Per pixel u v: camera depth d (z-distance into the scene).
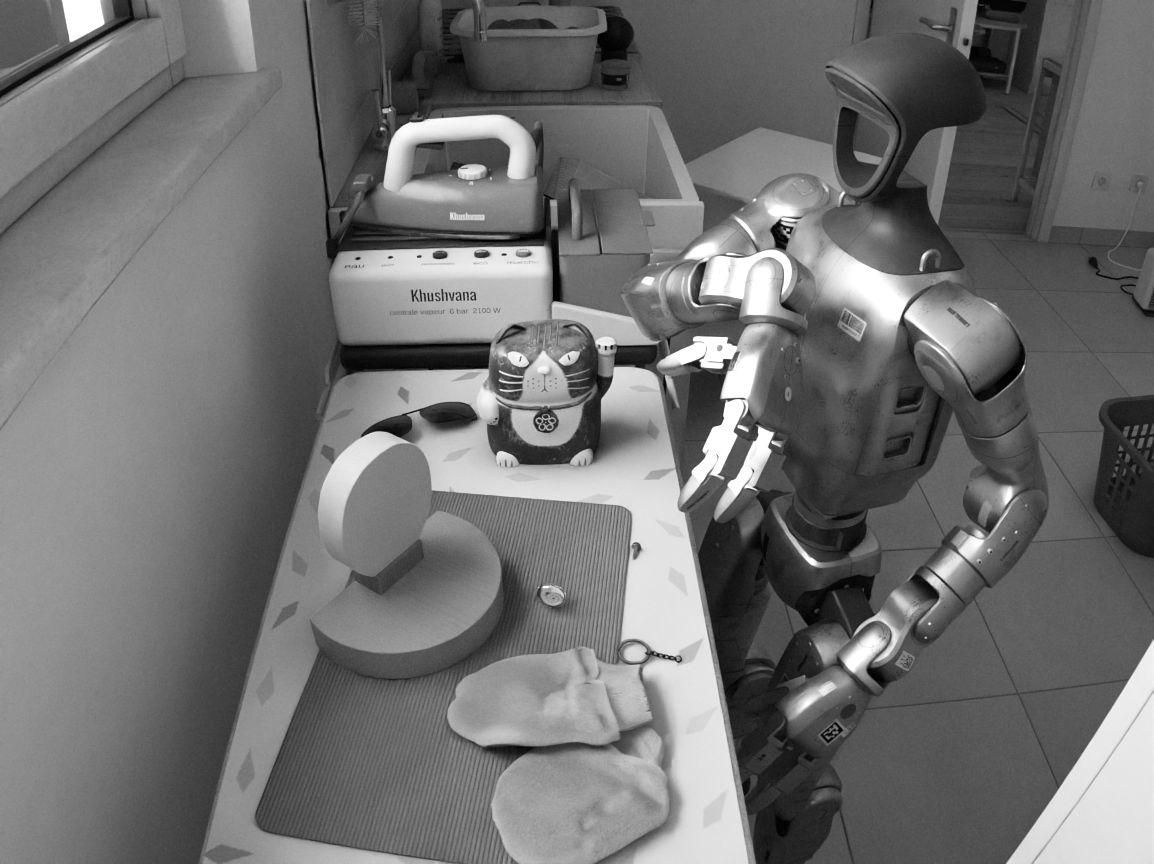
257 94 1.003
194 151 0.822
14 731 0.525
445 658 0.720
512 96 1.995
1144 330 2.998
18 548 0.551
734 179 2.240
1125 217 3.532
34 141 0.680
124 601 0.711
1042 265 3.407
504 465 0.946
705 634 0.763
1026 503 0.797
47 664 0.577
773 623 1.916
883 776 1.594
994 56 5.893
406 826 0.609
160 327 0.804
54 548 0.600
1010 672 1.783
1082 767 0.445
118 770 0.670
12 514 0.545
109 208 0.708
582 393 0.910
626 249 1.077
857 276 0.801
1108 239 3.588
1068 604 1.934
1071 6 5.287
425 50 2.203
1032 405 2.594
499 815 0.606
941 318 0.736
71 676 0.610
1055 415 2.552
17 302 0.574
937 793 1.557
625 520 0.878
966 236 3.606
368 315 1.088
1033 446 0.771
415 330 1.103
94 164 0.805
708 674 0.728
